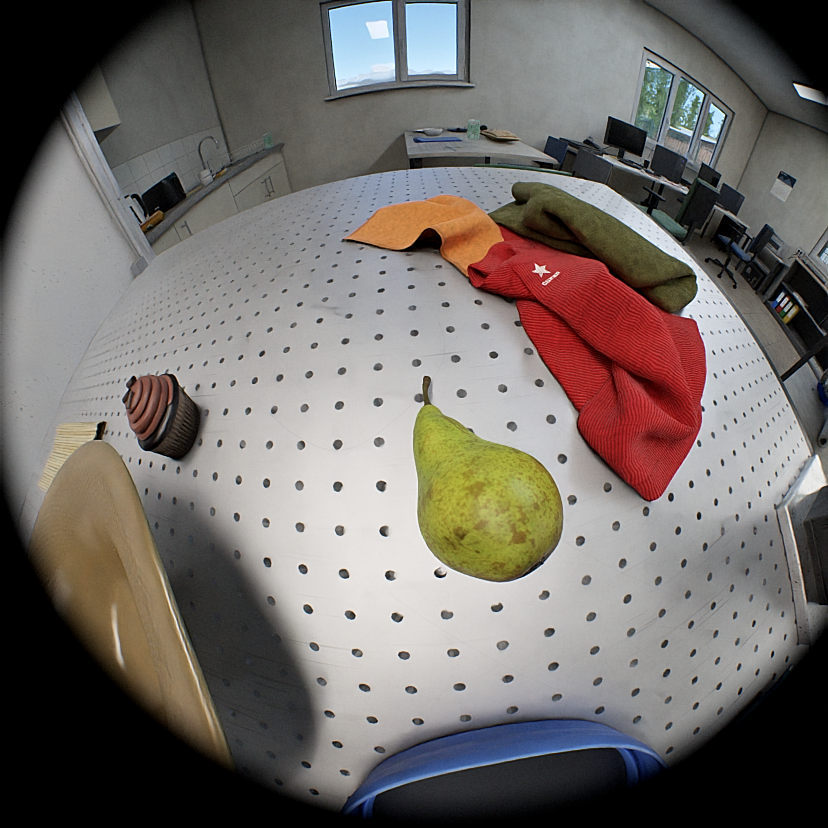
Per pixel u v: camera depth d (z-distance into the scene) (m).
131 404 0.089
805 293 1.207
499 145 1.252
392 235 0.272
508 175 0.426
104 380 0.163
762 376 0.166
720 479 0.116
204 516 0.108
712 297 0.243
